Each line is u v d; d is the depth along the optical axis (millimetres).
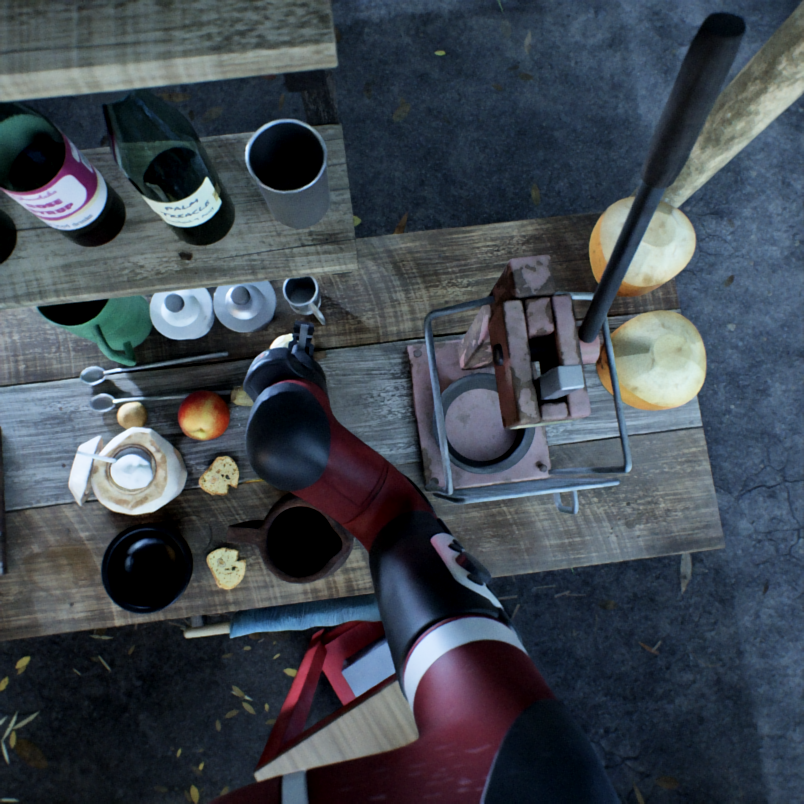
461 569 516
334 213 709
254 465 646
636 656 1806
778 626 1823
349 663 1574
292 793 317
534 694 381
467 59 2041
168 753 1750
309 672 1384
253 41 345
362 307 1055
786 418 1904
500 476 1008
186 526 1003
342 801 310
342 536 829
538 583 1828
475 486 1009
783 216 1989
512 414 619
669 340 891
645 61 2051
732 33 347
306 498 671
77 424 1021
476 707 370
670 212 928
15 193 563
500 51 2047
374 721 957
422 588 492
